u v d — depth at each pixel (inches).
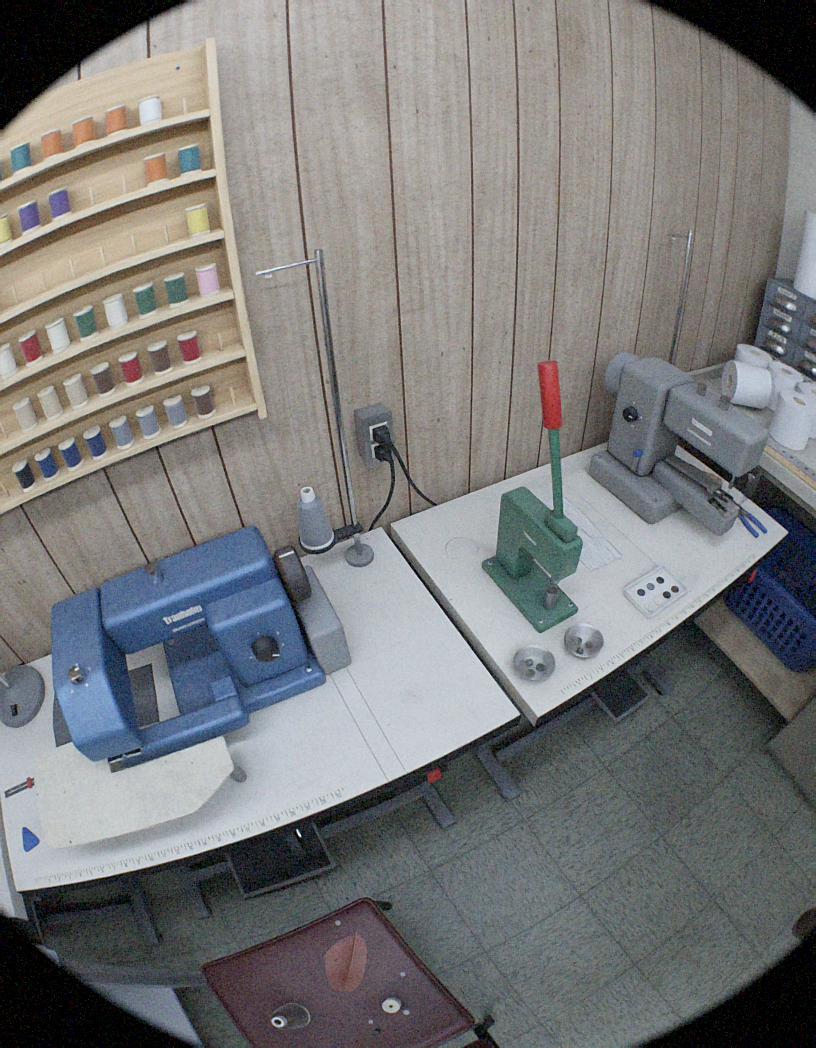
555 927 39.94
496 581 37.81
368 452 37.39
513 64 23.80
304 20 17.16
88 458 27.29
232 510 36.71
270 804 25.96
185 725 25.65
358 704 31.17
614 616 35.27
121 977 20.95
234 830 24.51
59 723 28.65
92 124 15.28
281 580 30.94
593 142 30.40
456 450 44.08
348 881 45.51
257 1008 22.47
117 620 24.92
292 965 25.83
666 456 42.93
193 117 17.61
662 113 30.26
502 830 49.69
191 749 24.65
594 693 57.40
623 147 31.59
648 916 38.94
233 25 15.69
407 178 27.39
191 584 26.68
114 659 24.67
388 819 51.36
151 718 29.82
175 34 14.53
